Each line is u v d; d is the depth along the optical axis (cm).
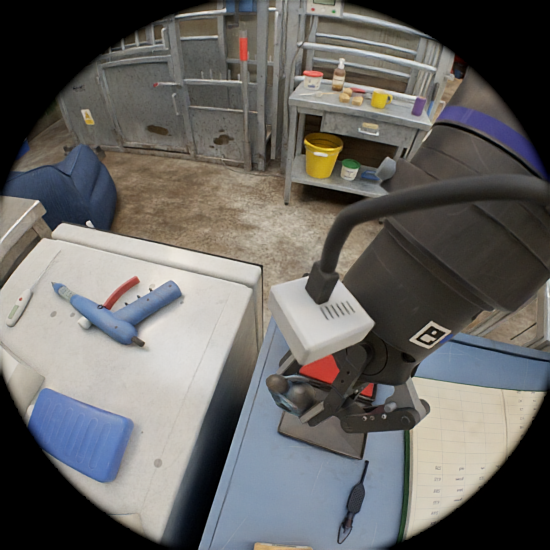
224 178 218.3
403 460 28.4
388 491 26.4
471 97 8.7
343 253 171.1
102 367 38.2
